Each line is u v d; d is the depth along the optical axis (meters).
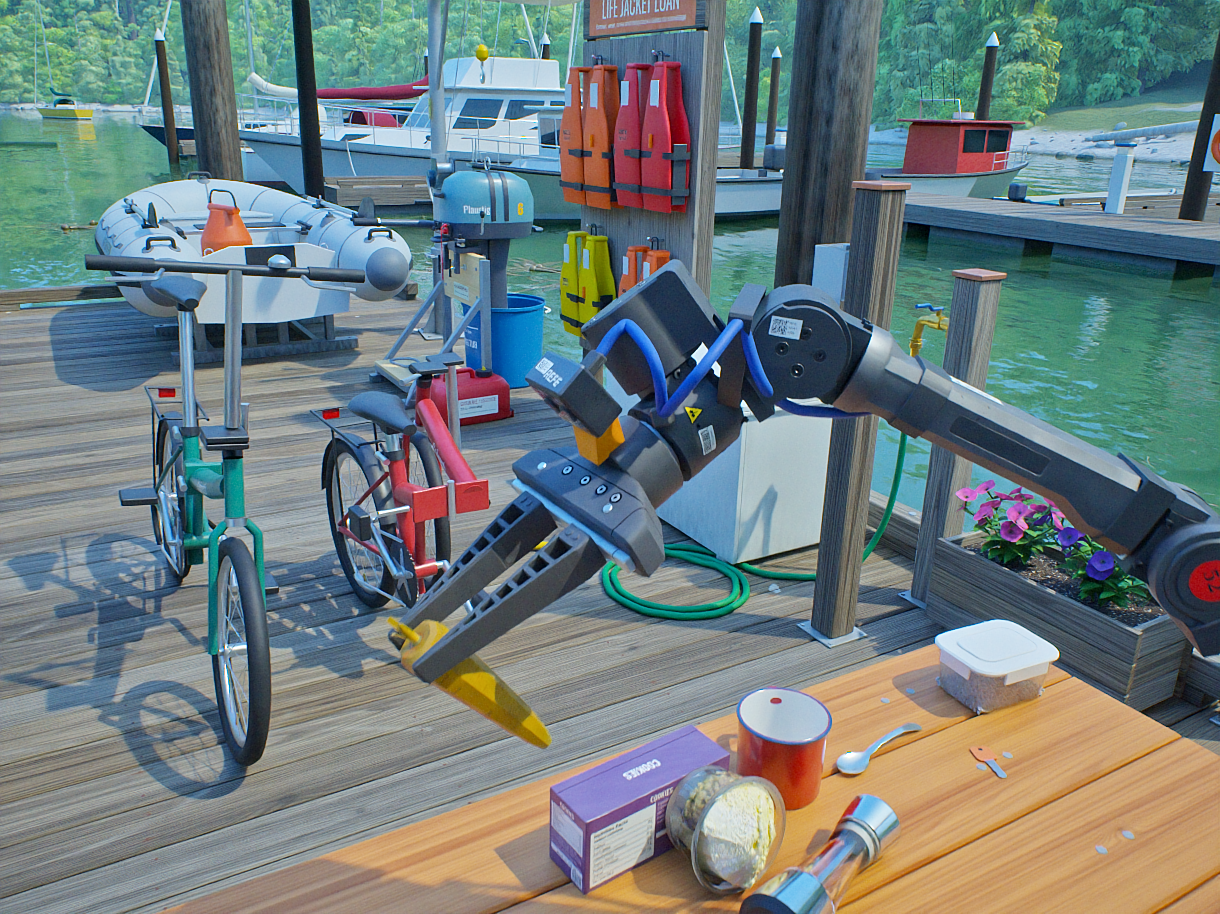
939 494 2.792
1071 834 0.894
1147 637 2.261
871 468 2.564
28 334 5.990
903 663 1.168
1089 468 0.571
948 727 1.055
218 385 5.004
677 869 0.841
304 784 2.081
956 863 0.855
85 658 2.531
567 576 0.553
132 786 2.062
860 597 2.949
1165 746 1.026
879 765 0.983
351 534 2.681
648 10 3.797
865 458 2.541
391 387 5.041
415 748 2.207
